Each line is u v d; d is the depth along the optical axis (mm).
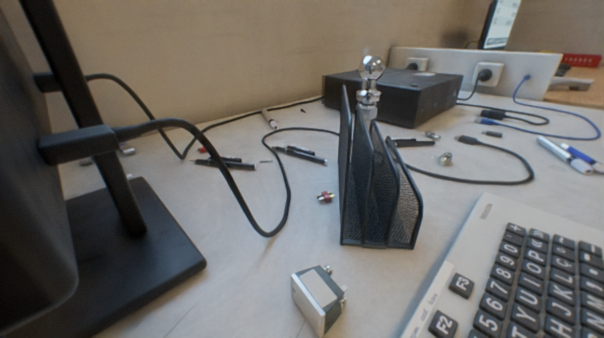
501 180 380
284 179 373
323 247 262
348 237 275
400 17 1087
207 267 240
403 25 1126
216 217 304
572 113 677
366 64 467
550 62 767
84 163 417
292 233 280
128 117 513
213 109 635
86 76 308
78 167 417
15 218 66
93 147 127
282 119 644
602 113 692
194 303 208
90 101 194
